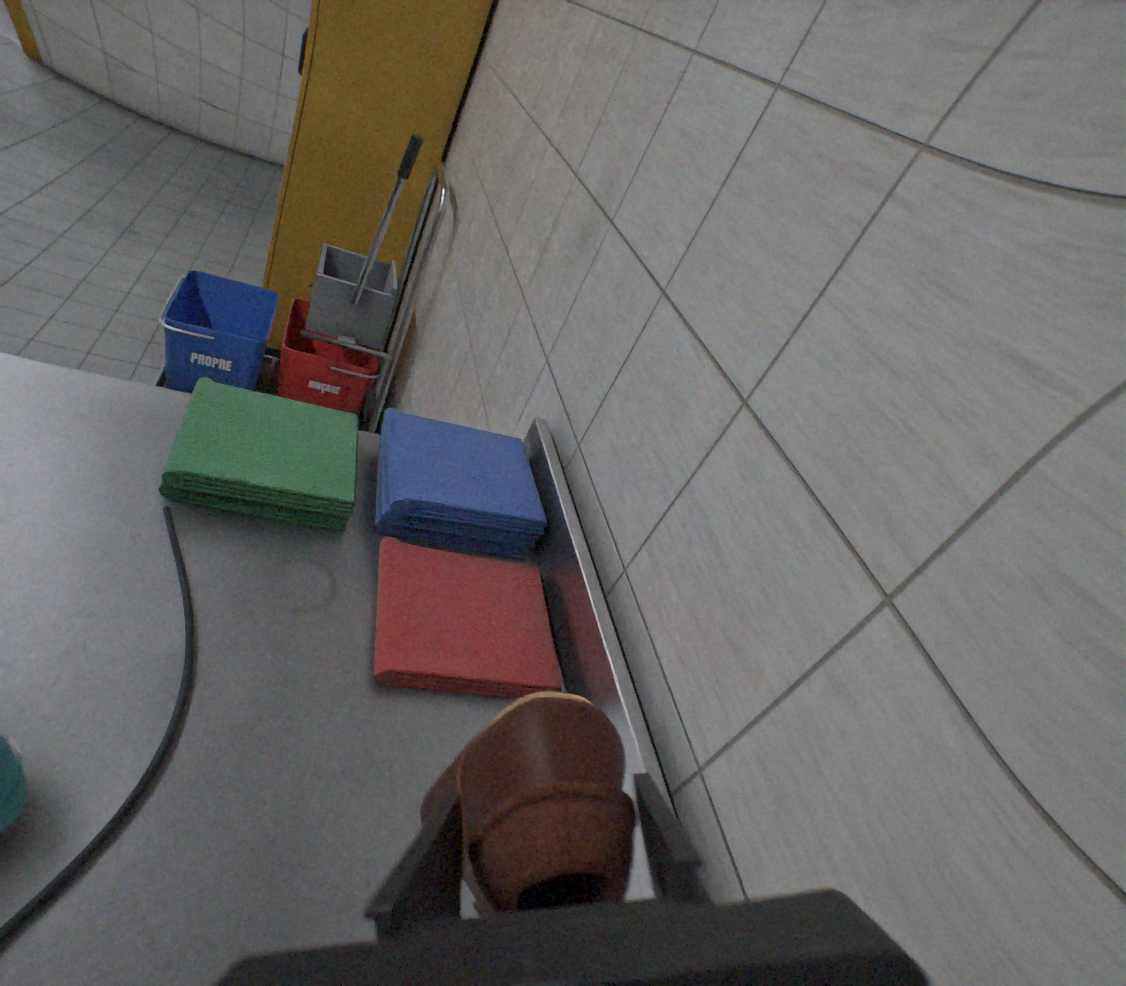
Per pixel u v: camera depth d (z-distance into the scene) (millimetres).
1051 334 303
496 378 1107
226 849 401
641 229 715
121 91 3571
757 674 441
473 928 107
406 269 2006
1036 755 279
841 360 422
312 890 404
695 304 591
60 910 355
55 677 433
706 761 471
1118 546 267
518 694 581
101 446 599
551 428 846
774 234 506
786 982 80
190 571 542
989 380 327
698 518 530
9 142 2768
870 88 437
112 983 344
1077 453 285
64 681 434
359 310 1794
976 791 297
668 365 614
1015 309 321
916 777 325
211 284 1927
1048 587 285
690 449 557
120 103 3601
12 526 502
